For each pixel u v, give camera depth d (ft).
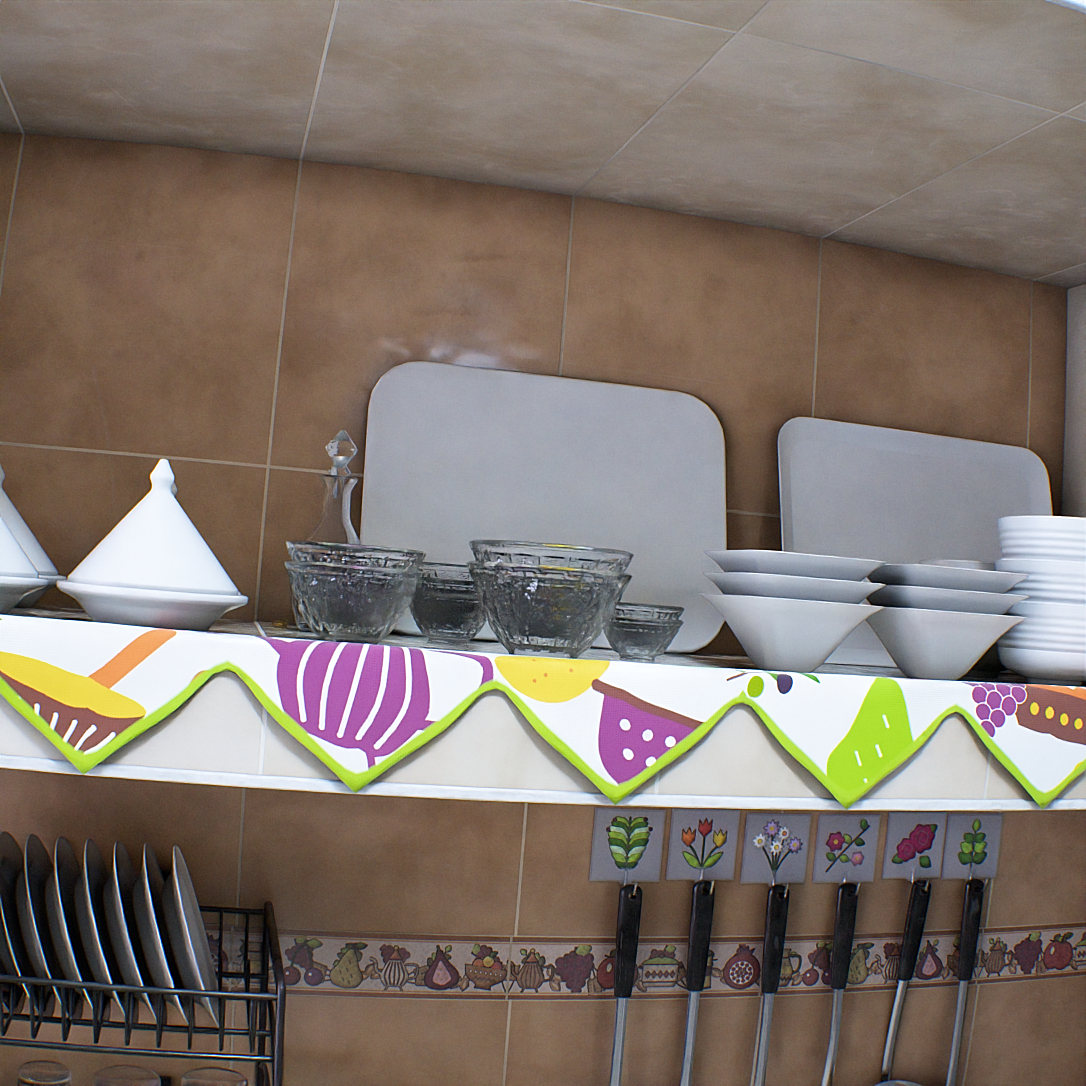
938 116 2.894
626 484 3.774
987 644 3.095
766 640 2.996
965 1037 4.134
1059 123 2.819
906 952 4.005
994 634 3.080
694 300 3.934
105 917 3.257
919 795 2.859
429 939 3.720
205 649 2.498
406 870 3.709
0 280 3.465
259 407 3.633
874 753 2.807
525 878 3.789
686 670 2.731
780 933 3.891
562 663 2.669
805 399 4.014
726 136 3.209
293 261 3.659
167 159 3.577
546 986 3.798
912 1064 4.086
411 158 3.594
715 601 3.152
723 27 2.556
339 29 2.711
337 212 3.689
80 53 2.874
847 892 3.979
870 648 3.860
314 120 3.316
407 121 3.288
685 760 2.730
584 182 3.702
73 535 3.509
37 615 2.792
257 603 3.625
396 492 3.602
